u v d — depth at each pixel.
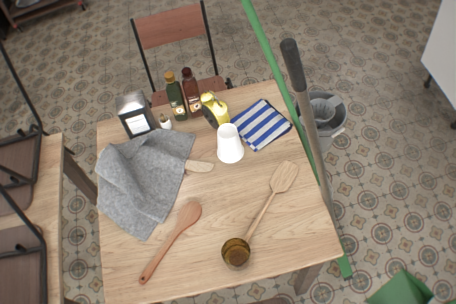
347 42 2.479
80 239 1.834
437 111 2.061
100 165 1.056
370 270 1.590
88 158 2.132
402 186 1.812
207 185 1.108
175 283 0.946
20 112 2.444
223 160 1.147
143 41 1.585
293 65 0.538
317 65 2.370
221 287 0.934
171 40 1.614
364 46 2.442
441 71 1.922
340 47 2.454
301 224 1.005
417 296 1.478
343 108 1.844
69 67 2.653
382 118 2.074
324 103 1.870
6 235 1.048
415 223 1.687
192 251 0.994
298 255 0.956
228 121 1.168
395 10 2.670
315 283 1.593
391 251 1.626
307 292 1.574
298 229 0.998
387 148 1.954
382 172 1.874
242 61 2.457
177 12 1.534
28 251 0.993
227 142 1.068
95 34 2.858
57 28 3.014
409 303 1.467
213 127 1.205
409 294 1.491
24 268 0.979
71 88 2.509
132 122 1.160
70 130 2.278
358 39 2.489
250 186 1.091
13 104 2.507
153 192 1.107
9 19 2.887
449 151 1.893
